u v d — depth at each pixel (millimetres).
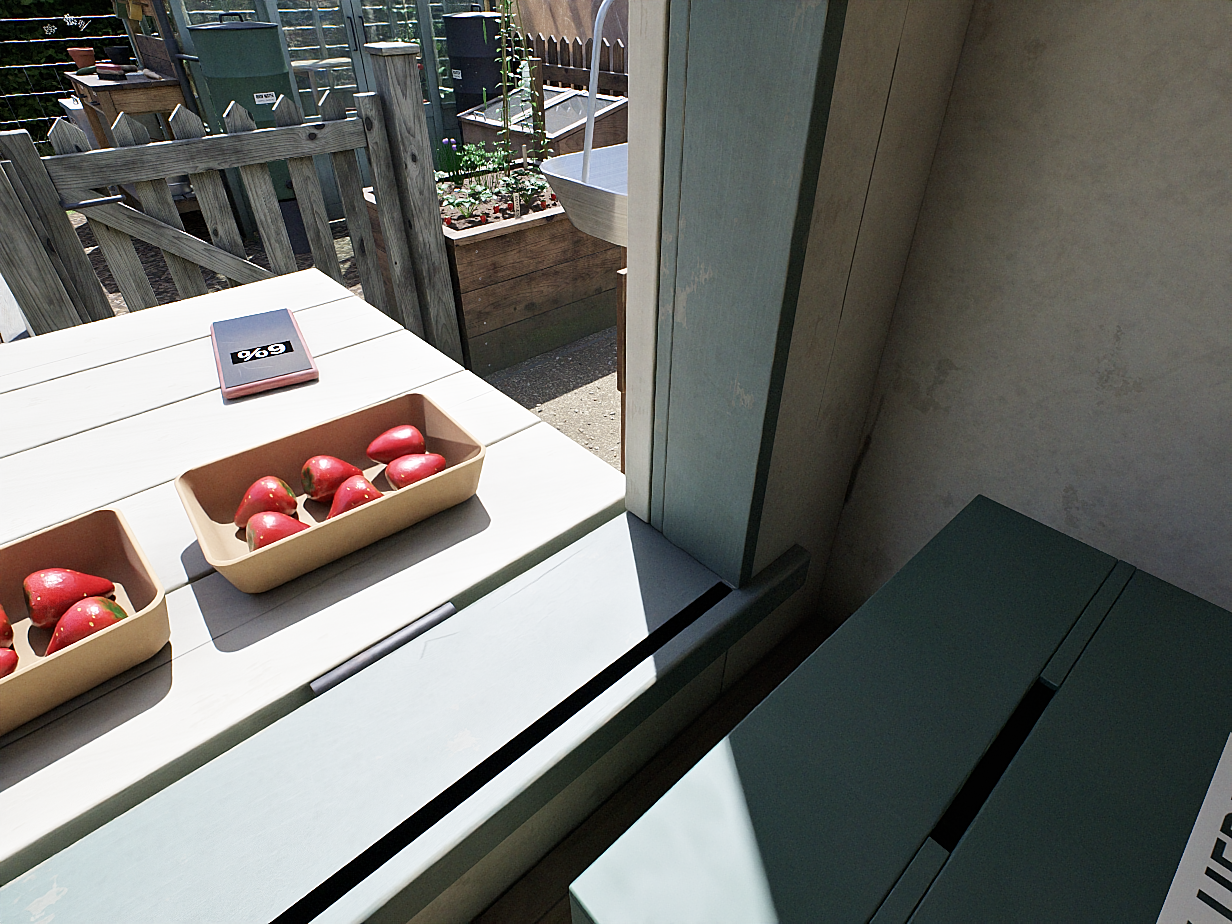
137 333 650
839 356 336
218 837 271
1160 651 211
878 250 314
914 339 355
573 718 314
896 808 172
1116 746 185
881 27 241
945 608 226
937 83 284
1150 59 244
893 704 196
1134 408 292
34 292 1603
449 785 288
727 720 422
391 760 297
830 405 355
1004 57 276
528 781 290
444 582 383
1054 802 173
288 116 1874
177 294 3306
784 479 356
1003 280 311
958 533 256
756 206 266
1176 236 258
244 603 370
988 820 169
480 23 3898
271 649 345
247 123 1816
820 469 384
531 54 4145
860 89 249
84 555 377
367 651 345
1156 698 197
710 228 288
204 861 264
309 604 370
